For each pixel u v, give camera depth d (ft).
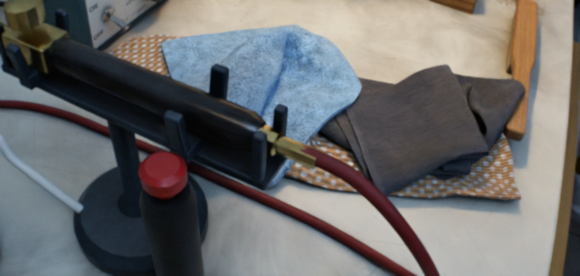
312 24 1.617
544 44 1.683
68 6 1.288
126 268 0.933
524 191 1.203
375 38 1.593
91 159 1.164
